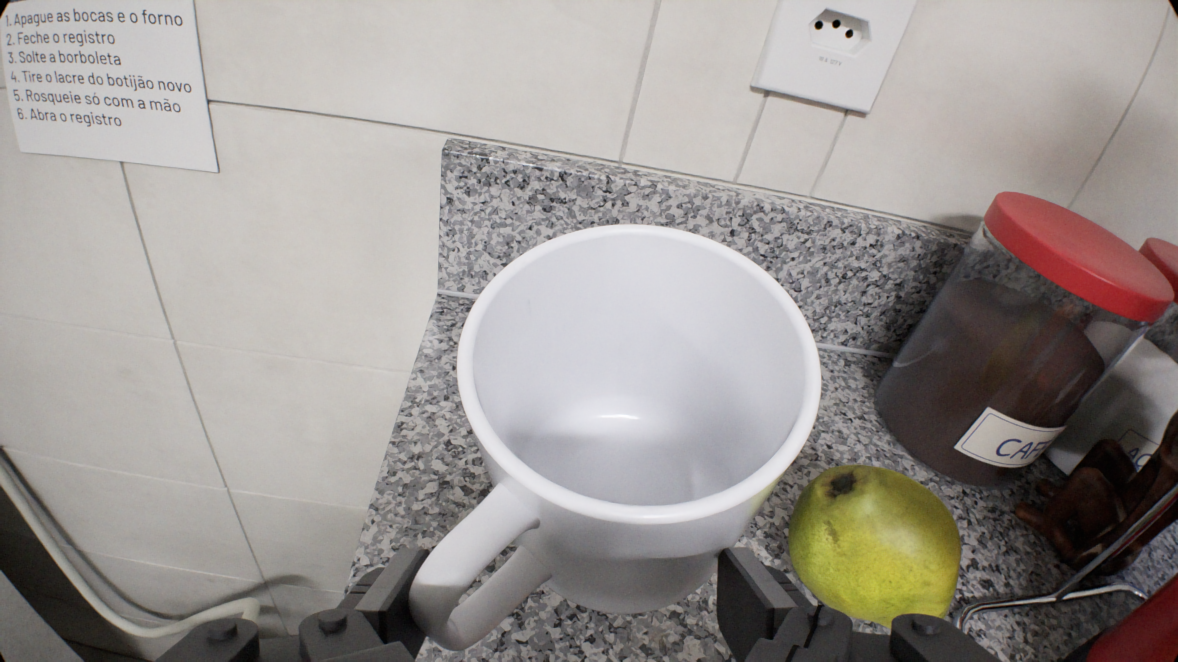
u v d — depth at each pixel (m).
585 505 0.108
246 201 0.357
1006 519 0.315
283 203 0.359
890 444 0.348
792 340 0.138
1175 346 0.425
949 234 0.371
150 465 0.531
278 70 0.307
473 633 0.140
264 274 0.393
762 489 0.111
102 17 0.277
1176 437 0.239
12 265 0.380
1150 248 0.302
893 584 0.209
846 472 0.233
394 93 0.318
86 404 0.476
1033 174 0.352
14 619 0.521
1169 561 0.307
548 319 0.172
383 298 0.409
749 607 0.120
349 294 0.406
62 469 0.539
